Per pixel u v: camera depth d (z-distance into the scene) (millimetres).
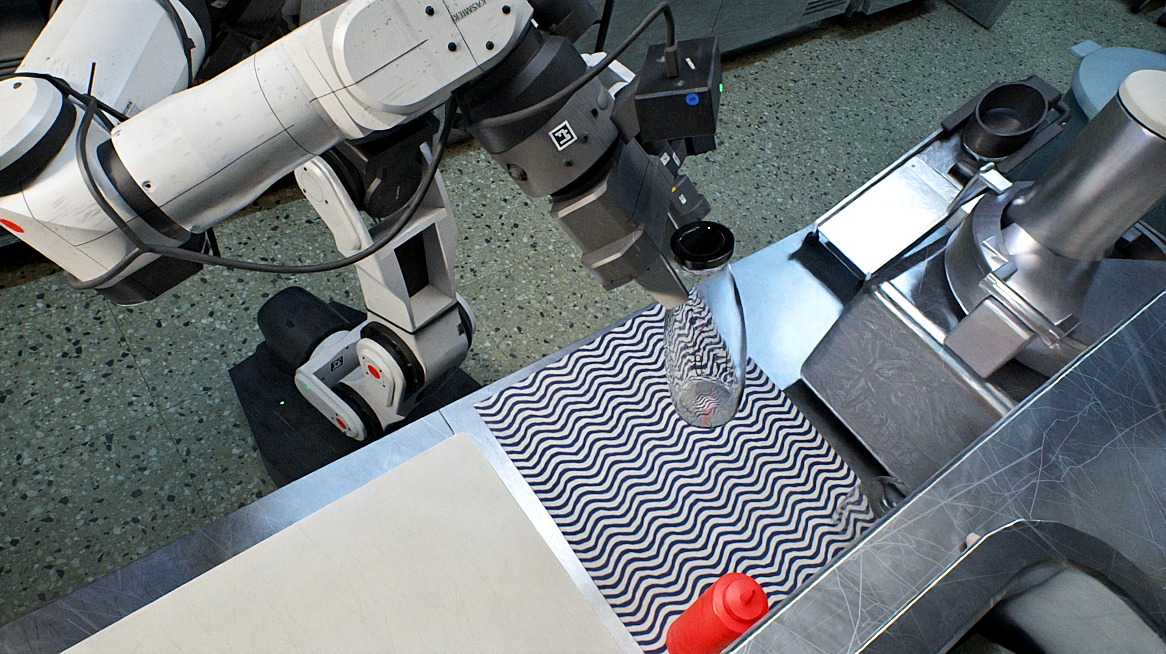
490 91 458
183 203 424
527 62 455
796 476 962
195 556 774
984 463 320
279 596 753
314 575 771
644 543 870
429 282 1240
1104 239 802
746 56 3153
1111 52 1299
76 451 1682
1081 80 1241
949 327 841
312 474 847
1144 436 346
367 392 1467
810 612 267
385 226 1132
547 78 451
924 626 203
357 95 412
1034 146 1164
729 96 2960
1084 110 1219
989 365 789
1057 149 1290
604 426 952
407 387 1280
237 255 2072
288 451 1594
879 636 199
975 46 3566
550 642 775
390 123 426
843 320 924
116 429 1727
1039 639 245
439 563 801
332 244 2157
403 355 1210
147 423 1748
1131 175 739
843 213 1193
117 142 414
